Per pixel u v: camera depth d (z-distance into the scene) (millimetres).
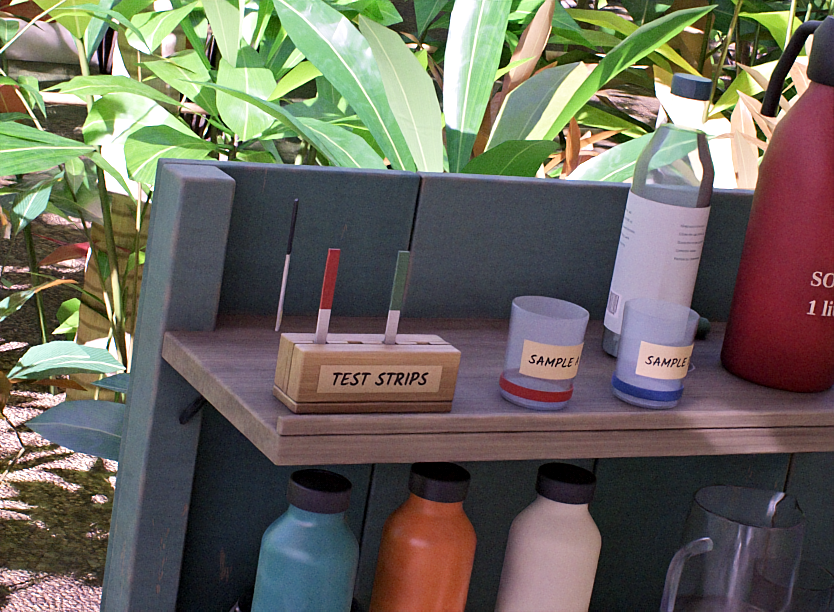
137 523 1558
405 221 1637
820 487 1937
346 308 1636
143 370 1548
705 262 1789
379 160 3788
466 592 1521
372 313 1649
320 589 1433
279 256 1594
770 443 1532
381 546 1515
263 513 1660
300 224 1594
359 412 1404
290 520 1442
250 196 1567
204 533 1640
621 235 1631
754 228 1627
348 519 1700
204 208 1502
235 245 1574
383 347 1406
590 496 1539
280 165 1580
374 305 1648
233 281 1582
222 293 1581
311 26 3609
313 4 3615
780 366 1622
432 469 1509
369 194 1614
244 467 1638
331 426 1349
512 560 1548
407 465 1710
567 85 3719
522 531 1540
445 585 1497
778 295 1611
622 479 1822
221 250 1519
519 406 1478
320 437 1348
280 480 1658
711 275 1797
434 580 1493
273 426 1349
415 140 3423
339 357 1382
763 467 1896
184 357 1482
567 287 1730
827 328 1618
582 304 1742
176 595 1593
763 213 1615
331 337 1410
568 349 1464
